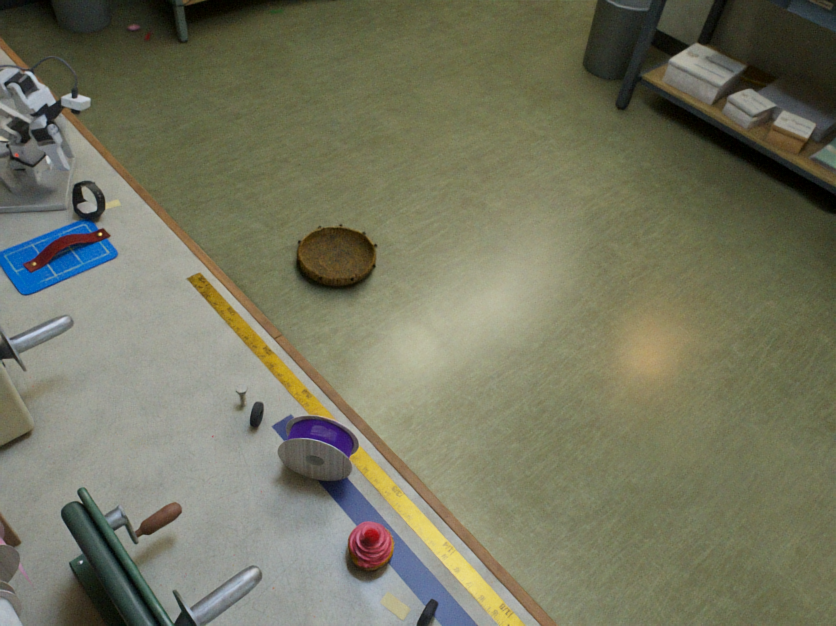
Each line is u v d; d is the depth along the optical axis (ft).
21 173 4.582
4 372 3.169
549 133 11.052
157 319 4.081
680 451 7.382
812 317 8.916
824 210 10.450
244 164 9.782
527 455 7.163
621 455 7.276
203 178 9.498
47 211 4.575
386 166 10.075
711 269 9.322
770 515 6.992
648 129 11.421
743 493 7.126
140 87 10.756
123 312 4.090
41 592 3.040
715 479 7.201
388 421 7.263
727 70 10.998
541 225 9.562
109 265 4.319
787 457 7.470
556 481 7.000
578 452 7.248
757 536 6.827
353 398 7.406
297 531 3.331
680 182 10.545
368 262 8.678
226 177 9.560
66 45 11.323
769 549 6.750
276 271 8.500
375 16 13.020
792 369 8.300
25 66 5.634
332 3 13.187
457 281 8.697
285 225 9.050
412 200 9.635
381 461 3.619
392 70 11.822
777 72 11.884
